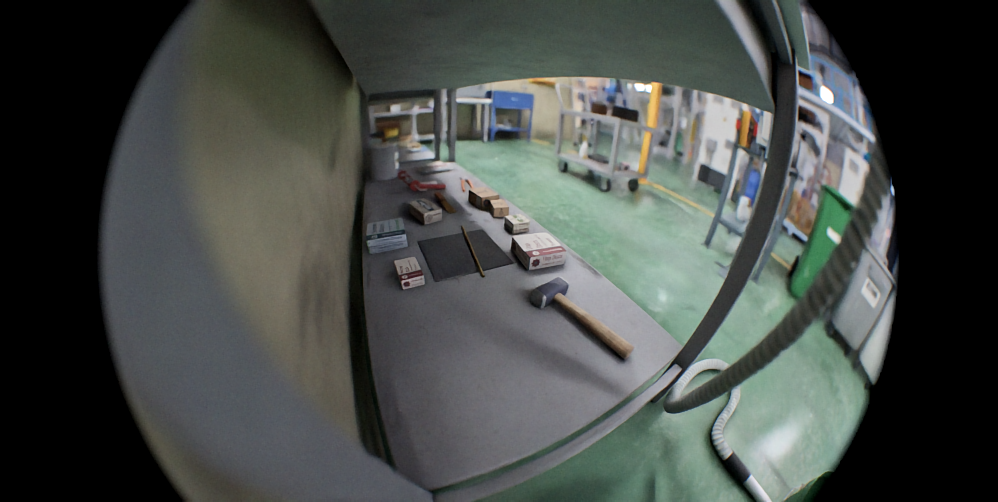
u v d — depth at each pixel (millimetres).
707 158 3048
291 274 264
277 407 53
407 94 1581
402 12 176
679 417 487
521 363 466
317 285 372
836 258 70
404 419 348
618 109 1752
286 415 56
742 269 315
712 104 2604
